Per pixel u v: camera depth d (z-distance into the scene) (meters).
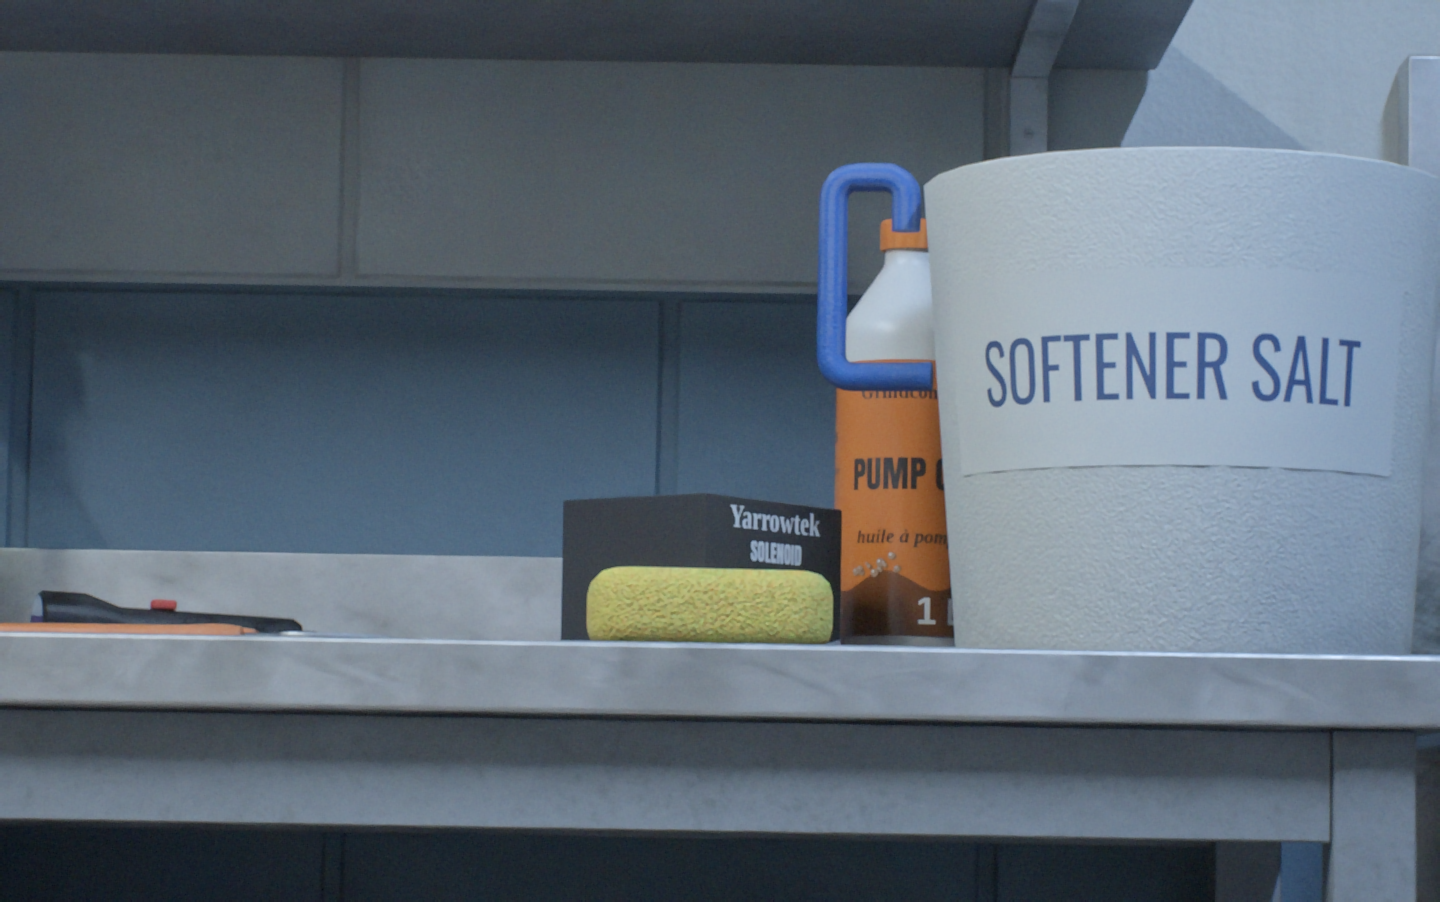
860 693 2.043
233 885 2.633
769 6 2.492
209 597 2.616
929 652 2.045
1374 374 2.201
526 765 2.065
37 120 2.682
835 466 2.454
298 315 2.669
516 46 2.628
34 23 2.582
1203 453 2.167
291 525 2.655
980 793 2.063
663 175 2.677
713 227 2.673
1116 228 2.179
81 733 2.068
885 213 2.674
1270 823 2.061
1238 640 2.167
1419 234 2.231
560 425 2.661
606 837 2.635
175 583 2.617
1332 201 2.185
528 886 2.632
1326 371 2.182
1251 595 2.169
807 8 2.496
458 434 2.661
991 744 2.066
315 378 2.664
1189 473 2.168
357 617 2.615
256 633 2.262
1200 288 2.169
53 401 2.664
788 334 2.667
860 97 2.681
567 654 2.046
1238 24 2.685
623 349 2.666
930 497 2.415
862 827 2.062
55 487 2.658
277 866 2.634
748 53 2.638
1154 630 2.169
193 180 2.678
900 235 2.454
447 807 2.064
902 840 2.574
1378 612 2.209
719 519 2.279
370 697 2.044
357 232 2.676
